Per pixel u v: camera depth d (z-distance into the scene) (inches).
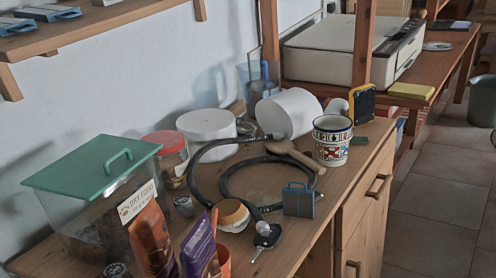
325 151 39.04
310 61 56.74
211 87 49.50
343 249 39.83
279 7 58.47
